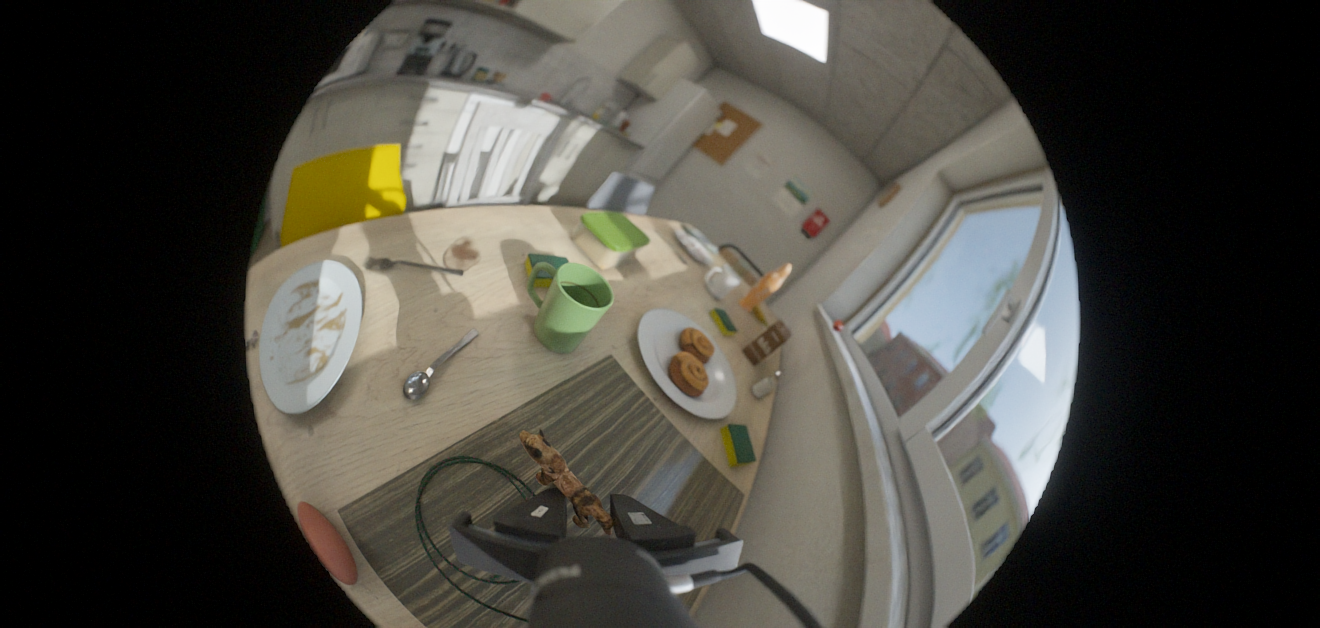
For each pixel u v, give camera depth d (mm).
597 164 1989
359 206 184
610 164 2106
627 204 1215
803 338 907
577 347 342
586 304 355
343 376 79
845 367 428
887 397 422
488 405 214
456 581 57
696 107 1862
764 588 143
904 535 108
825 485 248
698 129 2242
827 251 2094
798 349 860
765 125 2037
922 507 125
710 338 592
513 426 220
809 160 1962
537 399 262
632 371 397
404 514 68
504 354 267
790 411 545
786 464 376
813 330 875
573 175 1907
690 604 152
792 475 333
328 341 69
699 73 1989
